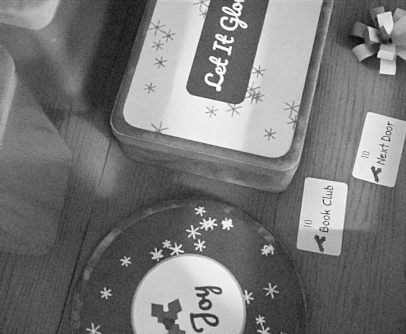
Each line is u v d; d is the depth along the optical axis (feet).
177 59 1.645
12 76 1.265
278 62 1.630
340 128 1.785
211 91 1.611
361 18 1.899
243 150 1.554
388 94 1.814
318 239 1.682
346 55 1.860
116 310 1.600
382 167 1.741
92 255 1.646
